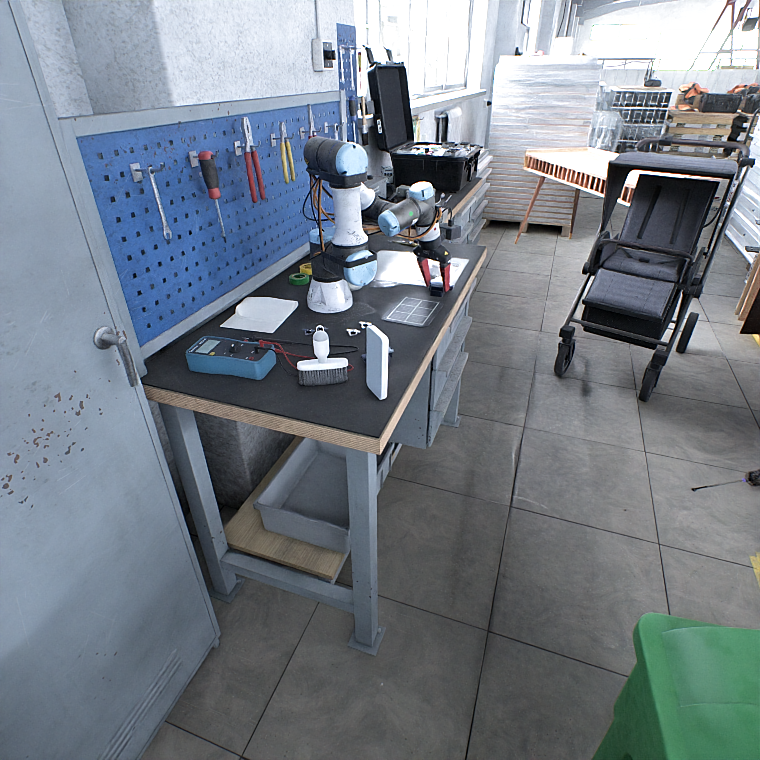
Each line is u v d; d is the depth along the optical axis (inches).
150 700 42.74
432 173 100.88
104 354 31.63
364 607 49.96
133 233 38.84
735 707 20.30
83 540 32.74
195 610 47.01
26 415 27.38
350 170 41.95
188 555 44.31
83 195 33.76
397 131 110.46
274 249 58.97
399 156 100.87
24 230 25.45
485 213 188.58
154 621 41.41
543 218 182.48
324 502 61.67
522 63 161.36
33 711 31.43
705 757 19.54
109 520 34.60
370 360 38.90
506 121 170.29
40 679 31.49
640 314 85.51
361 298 56.20
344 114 69.22
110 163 35.74
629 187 120.12
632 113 276.62
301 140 60.29
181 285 45.01
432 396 63.22
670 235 93.33
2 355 25.55
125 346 30.95
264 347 41.72
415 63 152.14
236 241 51.61
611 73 427.02
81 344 29.89
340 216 44.88
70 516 31.41
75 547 32.22
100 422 32.31
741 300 119.42
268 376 42.08
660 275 88.08
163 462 38.86
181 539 42.90
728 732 19.74
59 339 28.44
